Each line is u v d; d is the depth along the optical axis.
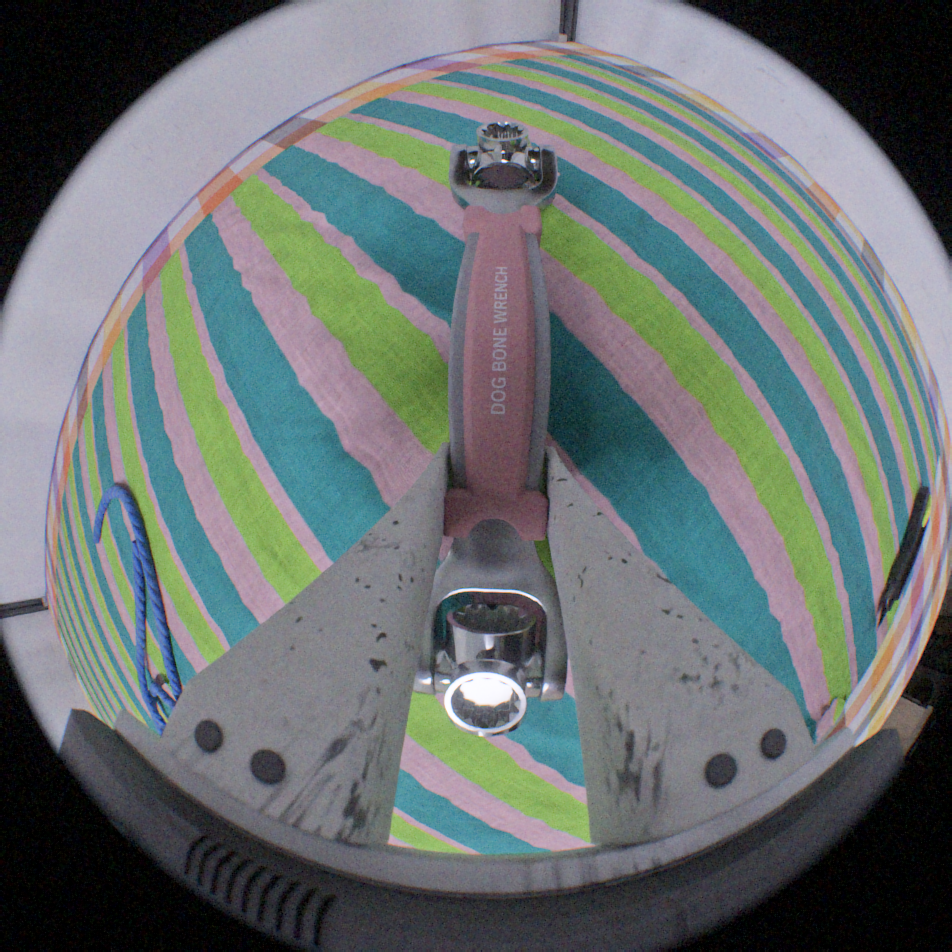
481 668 0.077
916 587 0.089
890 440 0.103
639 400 0.117
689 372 0.116
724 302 0.117
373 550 0.055
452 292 0.124
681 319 0.118
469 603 0.107
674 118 0.126
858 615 0.099
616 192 0.123
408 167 0.131
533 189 0.098
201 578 0.125
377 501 0.121
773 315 0.115
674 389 0.116
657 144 0.124
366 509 0.121
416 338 0.123
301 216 0.133
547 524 0.092
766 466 0.112
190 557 0.126
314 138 0.142
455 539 0.093
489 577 0.092
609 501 0.116
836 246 0.111
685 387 0.116
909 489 0.098
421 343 0.123
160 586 0.127
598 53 0.142
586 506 0.071
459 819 0.110
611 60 0.139
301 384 0.126
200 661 0.123
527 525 0.088
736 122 0.124
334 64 0.108
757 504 0.111
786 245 0.115
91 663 0.138
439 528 0.082
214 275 0.136
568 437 0.118
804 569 0.107
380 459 0.122
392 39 0.102
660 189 0.122
